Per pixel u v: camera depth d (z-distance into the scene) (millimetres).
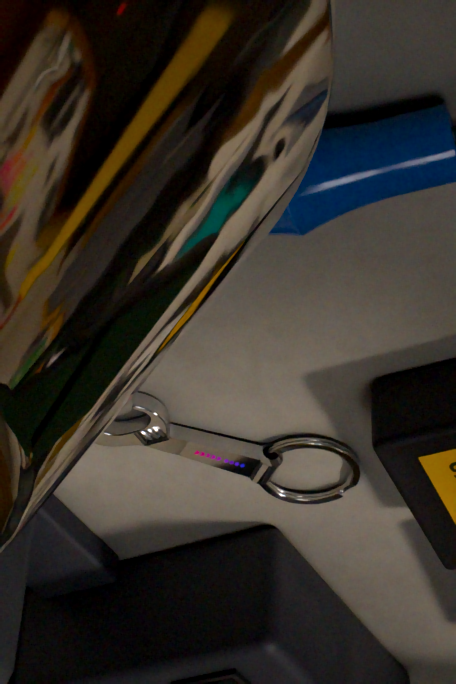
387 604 482
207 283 88
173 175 77
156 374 399
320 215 322
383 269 365
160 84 75
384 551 459
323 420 411
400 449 380
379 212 350
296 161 94
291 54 86
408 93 323
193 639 433
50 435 74
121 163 73
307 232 326
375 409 388
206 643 430
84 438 79
